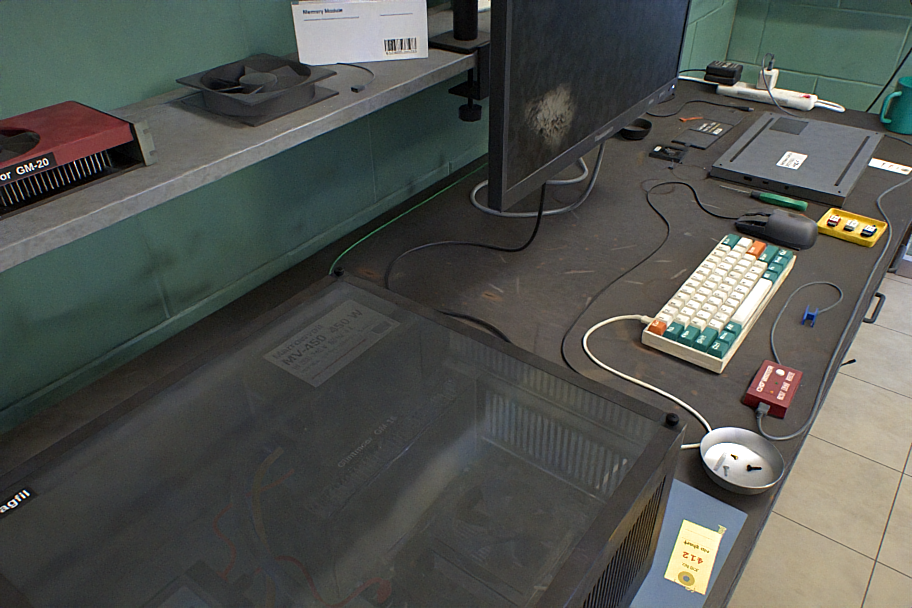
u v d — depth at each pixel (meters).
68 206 0.580
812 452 1.783
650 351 0.891
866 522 1.614
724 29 2.309
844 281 1.013
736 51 2.387
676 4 1.006
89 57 0.730
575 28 0.797
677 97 1.628
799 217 1.086
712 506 0.695
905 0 2.055
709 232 1.130
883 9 2.095
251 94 0.721
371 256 1.083
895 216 1.163
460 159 1.336
